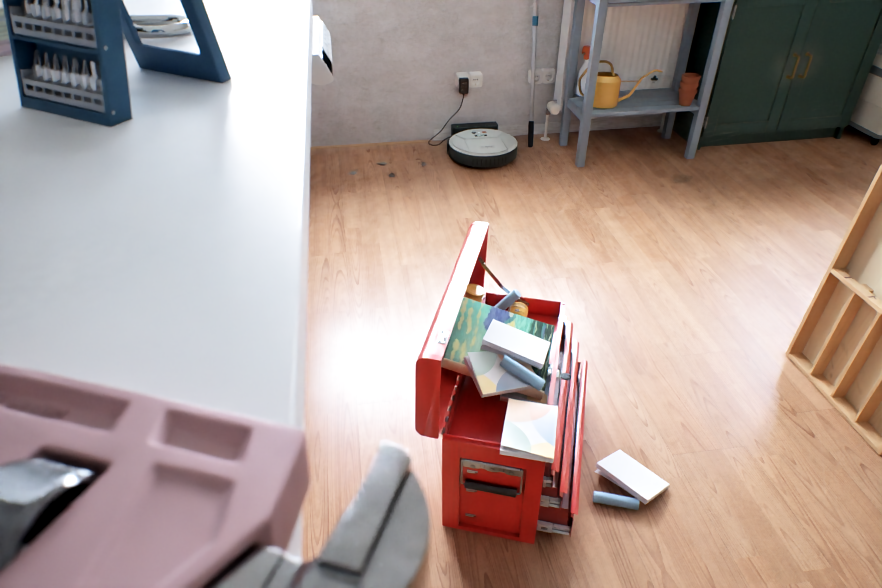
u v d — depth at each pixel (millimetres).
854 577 1345
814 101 3085
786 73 2970
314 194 2772
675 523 1445
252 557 128
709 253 2372
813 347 1855
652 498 1469
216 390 194
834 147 3158
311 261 2335
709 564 1365
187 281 242
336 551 126
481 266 1643
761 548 1396
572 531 1427
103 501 134
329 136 3169
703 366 1869
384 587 123
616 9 2914
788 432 1664
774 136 3209
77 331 218
